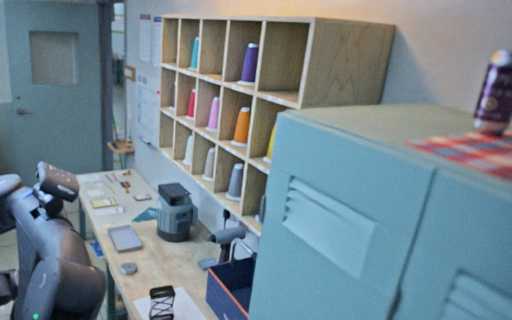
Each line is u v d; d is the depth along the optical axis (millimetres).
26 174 3936
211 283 1402
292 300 709
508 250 375
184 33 1462
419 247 468
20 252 1028
